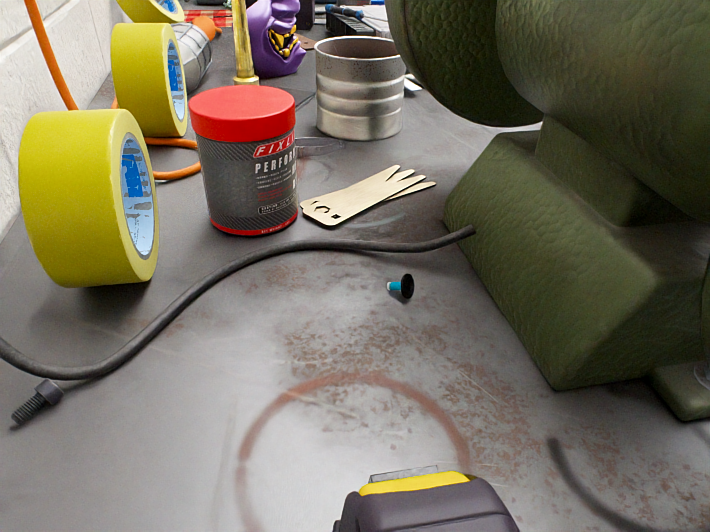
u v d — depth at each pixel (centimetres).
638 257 25.8
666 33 19.8
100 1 77.9
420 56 40.7
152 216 37.0
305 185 47.2
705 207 22.4
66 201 27.6
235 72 75.7
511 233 33.8
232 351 30.1
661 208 27.6
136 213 36.9
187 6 116.7
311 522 22.1
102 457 24.3
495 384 28.5
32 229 27.6
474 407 27.2
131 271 30.7
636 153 23.3
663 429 26.4
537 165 34.4
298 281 35.6
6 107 44.2
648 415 27.1
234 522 22.0
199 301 33.6
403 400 27.5
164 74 47.9
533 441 25.6
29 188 27.2
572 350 26.9
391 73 52.8
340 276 36.2
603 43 23.2
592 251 28.0
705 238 27.3
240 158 35.8
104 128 28.9
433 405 27.2
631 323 25.7
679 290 24.9
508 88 43.8
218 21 103.6
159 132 52.2
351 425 26.1
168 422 26.0
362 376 28.7
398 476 17.8
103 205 27.9
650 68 20.6
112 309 32.8
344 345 30.7
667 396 27.3
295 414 26.6
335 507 22.6
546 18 27.3
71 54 62.2
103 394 27.3
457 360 29.9
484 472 24.2
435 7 38.8
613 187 27.7
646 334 26.5
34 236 27.8
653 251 26.2
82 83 65.3
